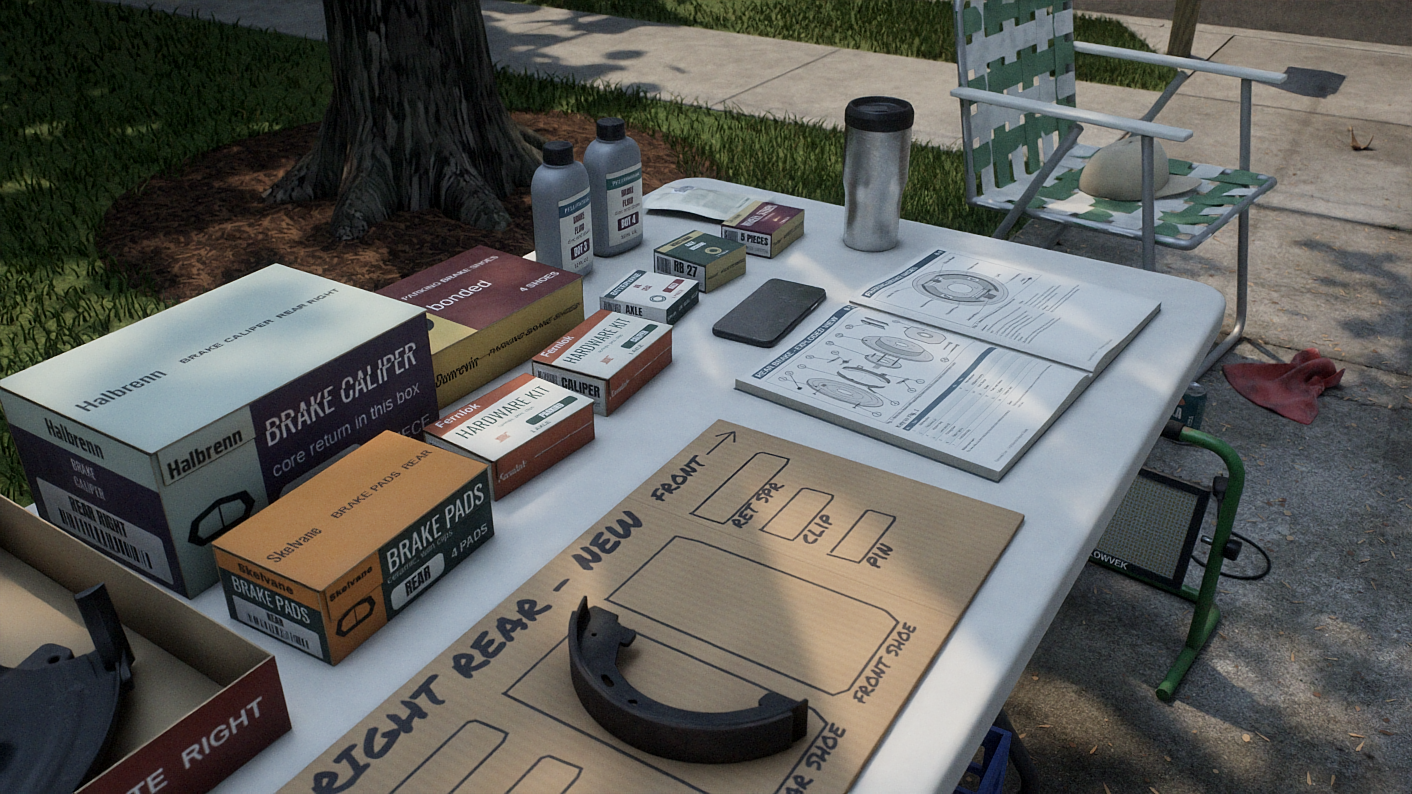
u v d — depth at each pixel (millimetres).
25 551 892
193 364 911
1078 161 2843
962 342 1181
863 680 778
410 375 1004
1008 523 932
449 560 887
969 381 1121
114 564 802
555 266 1328
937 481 997
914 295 1280
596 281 1364
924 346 1178
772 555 897
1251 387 2631
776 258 1421
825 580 871
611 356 1109
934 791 711
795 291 1316
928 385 1118
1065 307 1267
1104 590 2020
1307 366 2629
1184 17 5247
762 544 909
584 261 1359
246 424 862
